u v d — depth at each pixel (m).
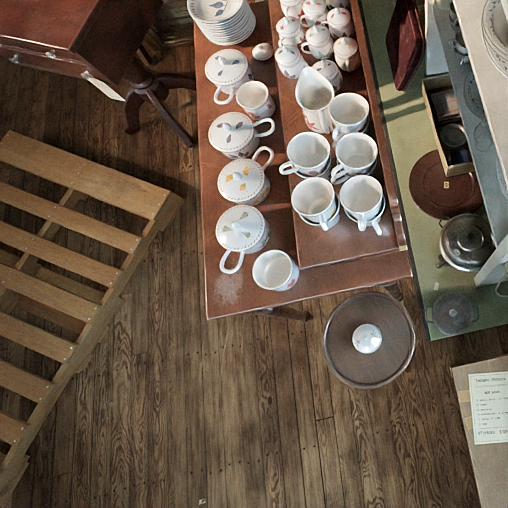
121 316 1.640
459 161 1.757
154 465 1.479
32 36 1.185
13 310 1.648
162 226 1.713
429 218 1.744
